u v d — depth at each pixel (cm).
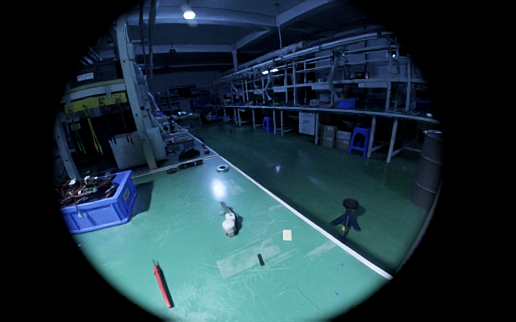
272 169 253.7
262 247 38.3
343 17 432.6
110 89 71.7
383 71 461.4
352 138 274.6
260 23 424.7
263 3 356.8
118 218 47.5
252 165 274.6
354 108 271.9
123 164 91.5
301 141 378.1
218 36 566.8
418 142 304.0
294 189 197.1
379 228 125.9
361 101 280.9
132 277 31.4
